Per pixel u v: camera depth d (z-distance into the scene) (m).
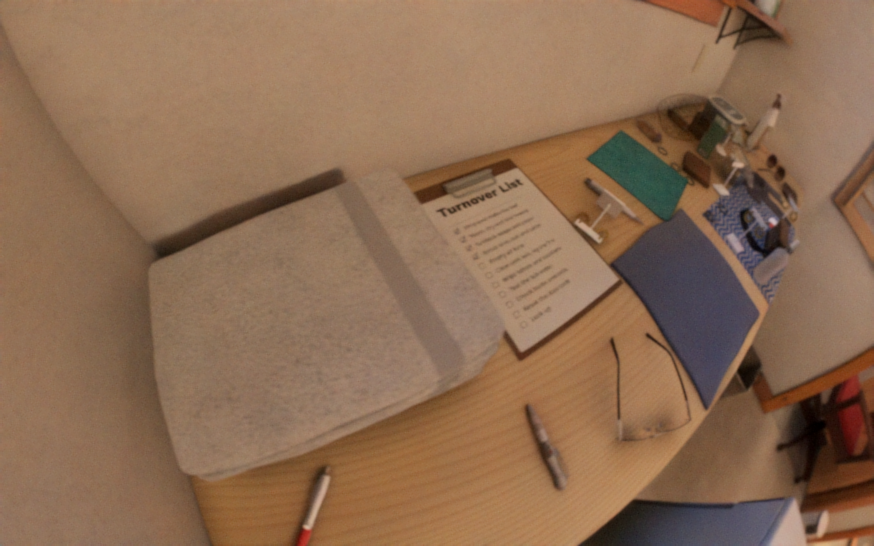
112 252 0.316
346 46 0.349
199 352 0.243
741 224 0.505
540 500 0.262
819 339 0.550
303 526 0.243
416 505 0.270
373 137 0.479
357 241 0.316
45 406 0.126
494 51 0.436
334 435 0.230
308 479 0.286
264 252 0.306
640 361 0.356
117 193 0.338
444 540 0.241
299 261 0.300
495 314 0.271
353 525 0.253
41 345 0.150
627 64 0.571
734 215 0.523
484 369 0.369
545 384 0.352
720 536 0.170
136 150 0.314
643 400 0.321
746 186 0.589
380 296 0.280
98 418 0.184
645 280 0.430
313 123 0.416
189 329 0.255
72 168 0.256
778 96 0.521
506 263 0.458
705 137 0.625
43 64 0.171
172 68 0.271
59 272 0.205
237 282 0.287
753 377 0.837
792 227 0.495
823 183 0.516
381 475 0.292
